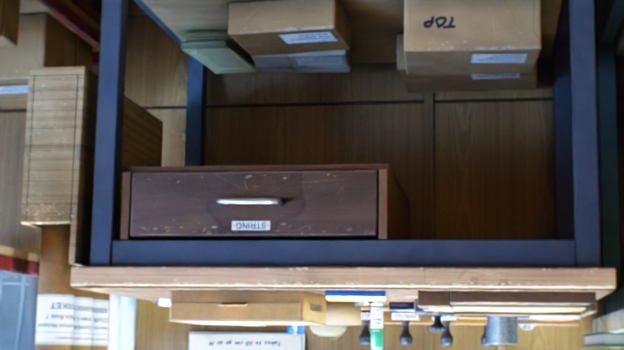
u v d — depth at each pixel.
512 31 2.072
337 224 1.950
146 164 2.416
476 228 2.563
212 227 1.986
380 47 2.496
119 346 2.395
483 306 1.894
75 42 2.521
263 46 2.249
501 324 2.112
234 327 2.617
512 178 2.568
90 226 2.076
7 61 2.367
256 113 2.693
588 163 1.892
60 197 2.021
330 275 1.892
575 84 1.917
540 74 2.595
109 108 2.049
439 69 2.219
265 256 1.962
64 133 2.039
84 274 1.964
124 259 2.003
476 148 2.592
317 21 2.132
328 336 2.500
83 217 2.041
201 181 2.003
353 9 2.224
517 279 1.841
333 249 1.944
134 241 2.006
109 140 2.039
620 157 2.535
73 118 2.041
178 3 2.203
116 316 2.317
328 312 2.289
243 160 2.679
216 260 1.975
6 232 2.749
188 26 2.357
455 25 2.085
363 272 1.884
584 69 1.918
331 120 2.659
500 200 2.564
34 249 2.729
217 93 2.717
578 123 1.905
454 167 2.594
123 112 2.082
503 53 2.095
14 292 2.297
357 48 2.507
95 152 2.040
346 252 1.940
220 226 1.984
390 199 1.999
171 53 2.753
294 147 2.664
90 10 2.463
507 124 2.590
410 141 2.620
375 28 2.351
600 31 2.489
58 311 2.015
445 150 2.603
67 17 2.328
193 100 2.653
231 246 1.975
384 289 1.878
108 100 2.052
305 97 2.679
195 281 1.929
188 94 2.658
